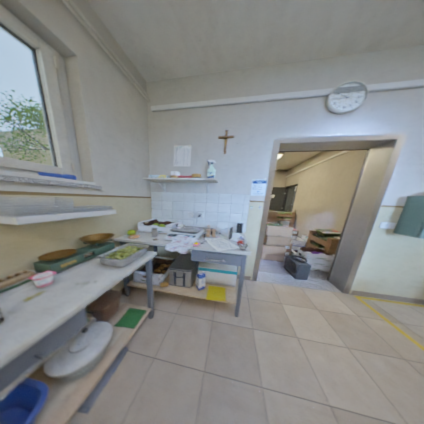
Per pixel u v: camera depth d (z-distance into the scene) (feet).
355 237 4.612
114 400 2.122
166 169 5.122
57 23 2.326
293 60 3.714
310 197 10.963
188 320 3.563
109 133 3.461
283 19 2.888
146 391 2.233
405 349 3.036
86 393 1.928
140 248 3.085
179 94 4.477
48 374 1.867
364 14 2.767
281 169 16.187
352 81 3.522
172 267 4.145
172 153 4.947
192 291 3.991
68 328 1.602
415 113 3.529
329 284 5.379
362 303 4.407
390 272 4.454
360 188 4.612
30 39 2.197
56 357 2.046
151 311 3.485
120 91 3.650
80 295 1.763
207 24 3.016
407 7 2.649
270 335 3.243
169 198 5.359
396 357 2.870
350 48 3.379
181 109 4.562
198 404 2.114
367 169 4.435
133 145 4.298
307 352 2.903
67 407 1.795
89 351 2.140
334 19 2.859
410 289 4.453
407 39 3.155
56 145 2.673
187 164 4.929
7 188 1.984
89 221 3.189
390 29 2.988
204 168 4.849
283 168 15.671
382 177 3.961
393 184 3.936
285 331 3.357
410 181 3.849
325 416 2.039
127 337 2.713
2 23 1.986
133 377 2.400
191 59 3.786
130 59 3.848
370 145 4.162
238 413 2.037
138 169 4.628
